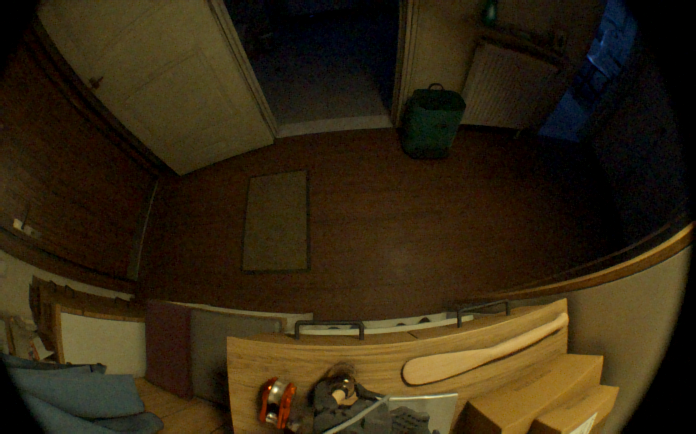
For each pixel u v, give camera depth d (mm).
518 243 1028
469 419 200
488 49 703
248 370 292
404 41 840
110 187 1051
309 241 1201
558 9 335
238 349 308
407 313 999
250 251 1214
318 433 122
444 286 1021
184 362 555
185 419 359
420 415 216
